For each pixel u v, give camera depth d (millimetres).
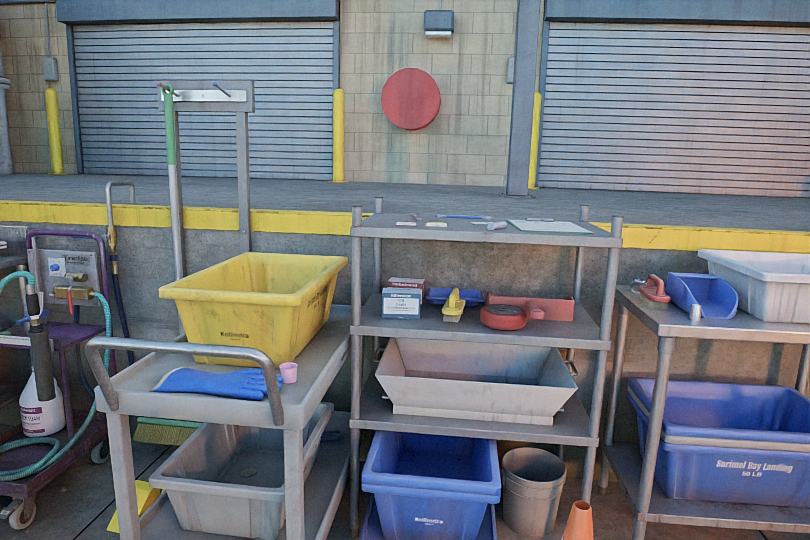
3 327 2397
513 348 2066
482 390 1688
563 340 1600
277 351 1476
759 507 1685
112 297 2300
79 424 2234
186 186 3901
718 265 1796
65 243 2274
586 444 1658
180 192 2152
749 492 1679
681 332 1495
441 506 1541
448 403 1739
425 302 1969
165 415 1269
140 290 2277
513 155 3604
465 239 1572
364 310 1840
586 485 1690
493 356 2068
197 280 1597
